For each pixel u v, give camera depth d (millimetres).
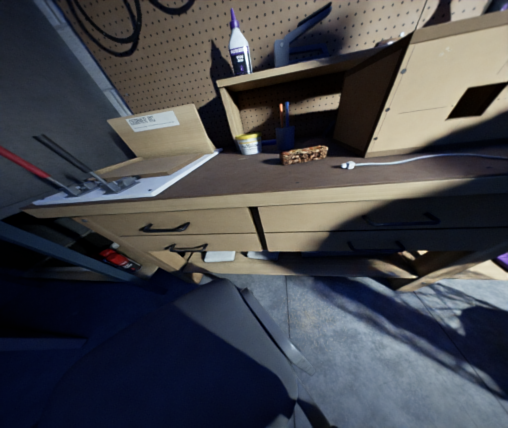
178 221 405
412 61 233
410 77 247
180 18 494
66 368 694
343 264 723
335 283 858
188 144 612
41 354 756
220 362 335
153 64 586
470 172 233
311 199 287
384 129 308
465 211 299
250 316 396
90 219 431
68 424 284
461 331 622
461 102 393
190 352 359
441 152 321
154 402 300
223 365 330
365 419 480
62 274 997
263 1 457
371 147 338
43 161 493
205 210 360
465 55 225
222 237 454
